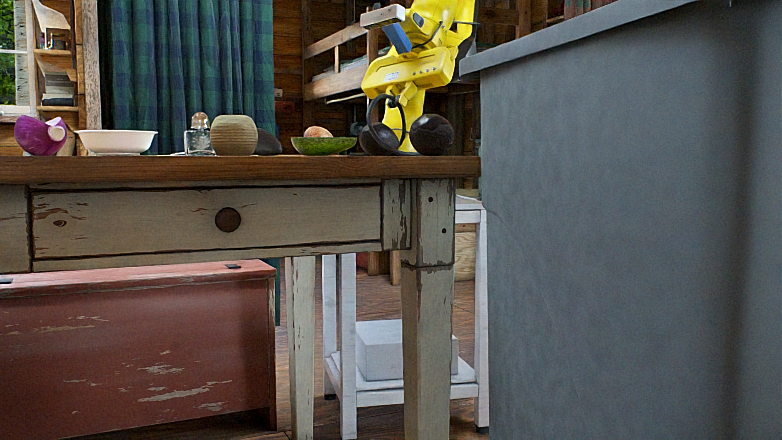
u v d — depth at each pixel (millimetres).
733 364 502
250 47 2516
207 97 2451
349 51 5879
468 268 4167
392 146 1246
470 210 1785
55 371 1630
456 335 2878
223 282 1780
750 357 502
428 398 1088
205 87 2452
